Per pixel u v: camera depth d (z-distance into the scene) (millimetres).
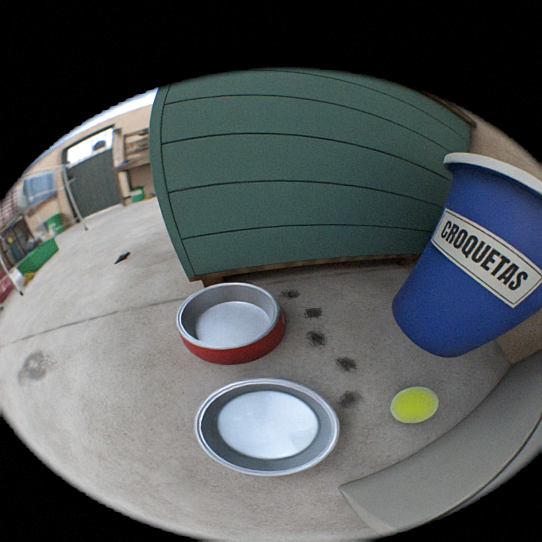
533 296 90
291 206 242
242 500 90
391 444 163
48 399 122
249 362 262
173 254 477
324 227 294
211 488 103
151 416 180
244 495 99
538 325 161
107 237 666
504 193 56
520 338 213
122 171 1164
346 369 258
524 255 78
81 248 611
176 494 75
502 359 246
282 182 200
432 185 225
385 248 381
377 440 171
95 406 163
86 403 160
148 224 731
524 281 91
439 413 189
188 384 227
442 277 197
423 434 166
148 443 144
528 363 154
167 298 348
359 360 269
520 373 153
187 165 138
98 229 852
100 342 255
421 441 157
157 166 122
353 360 266
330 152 161
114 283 382
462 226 136
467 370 241
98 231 806
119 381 210
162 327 296
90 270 436
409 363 262
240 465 119
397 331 310
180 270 418
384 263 478
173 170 137
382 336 302
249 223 252
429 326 244
